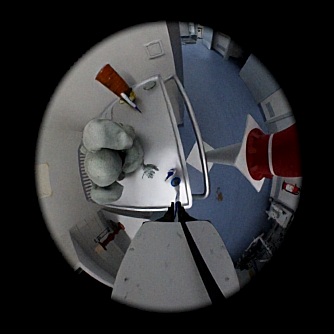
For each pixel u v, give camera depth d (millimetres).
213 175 1070
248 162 160
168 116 227
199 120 1017
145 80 214
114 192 154
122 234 424
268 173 96
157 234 58
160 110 230
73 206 198
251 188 900
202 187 1126
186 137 1093
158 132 240
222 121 931
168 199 260
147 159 258
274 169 65
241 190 967
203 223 70
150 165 243
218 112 922
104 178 102
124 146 115
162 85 202
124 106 256
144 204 284
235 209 1019
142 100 237
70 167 235
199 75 843
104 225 409
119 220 393
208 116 974
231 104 822
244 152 169
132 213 402
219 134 976
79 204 258
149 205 280
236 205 1010
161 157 248
